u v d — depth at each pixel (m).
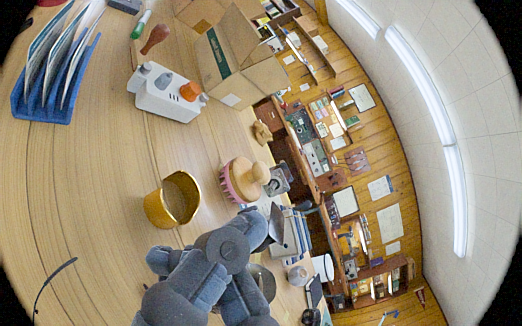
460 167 0.716
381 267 1.987
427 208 1.560
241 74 0.315
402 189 2.026
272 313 0.231
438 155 1.090
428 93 0.870
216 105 0.360
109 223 0.106
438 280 1.075
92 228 0.089
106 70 0.135
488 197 0.366
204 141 0.277
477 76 0.266
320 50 2.207
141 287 0.103
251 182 0.275
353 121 2.204
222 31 0.324
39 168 0.056
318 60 2.463
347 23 1.662
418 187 1.777
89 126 0.111
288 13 2.312
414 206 1.921
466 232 0.631
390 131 2.078
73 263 0.061
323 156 2.282
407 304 1.367
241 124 0.440
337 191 2.430
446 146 0.853
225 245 0.053
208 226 0.212
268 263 0.294
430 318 0.766
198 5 0.320
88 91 0.112
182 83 0.218
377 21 1.035
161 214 0.134
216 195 0.252
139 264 0.113
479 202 0.481
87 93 0.110
